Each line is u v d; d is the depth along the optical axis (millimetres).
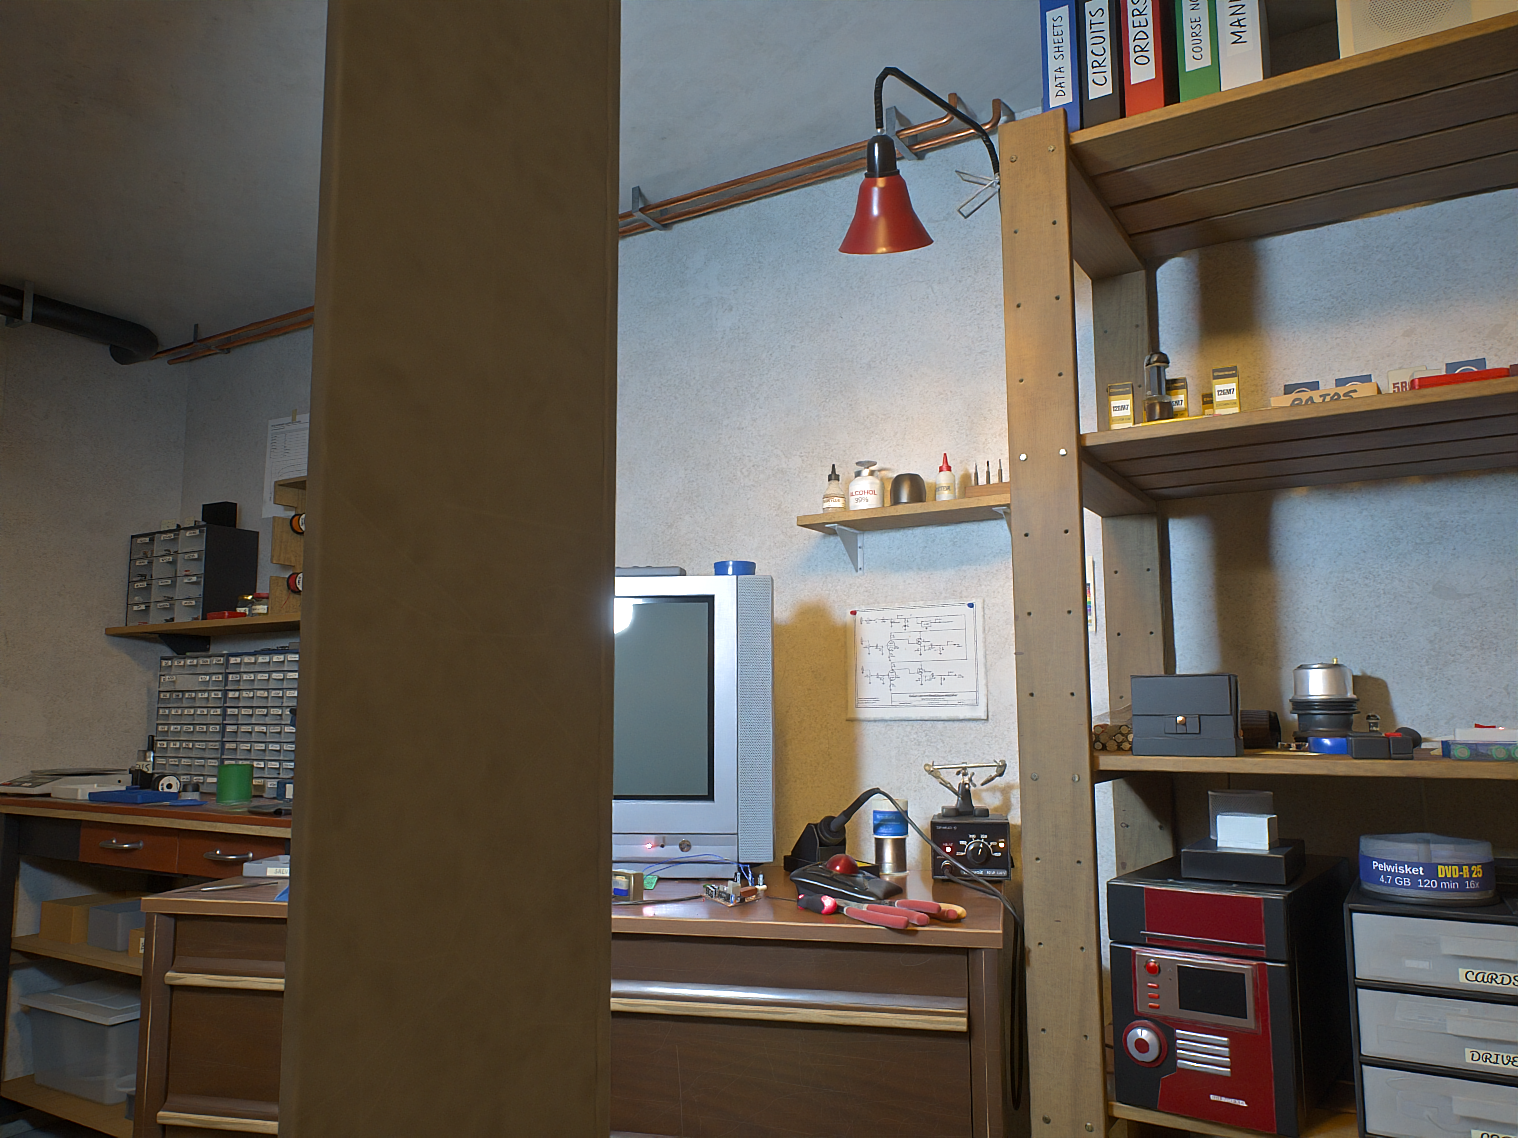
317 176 2268
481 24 97
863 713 2077
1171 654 1802
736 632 1770
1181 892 1293
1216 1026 1255
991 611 1969
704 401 2345
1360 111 1395
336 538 81
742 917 1433
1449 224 1656
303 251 2637
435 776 87
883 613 2078
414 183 89
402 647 85
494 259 96
